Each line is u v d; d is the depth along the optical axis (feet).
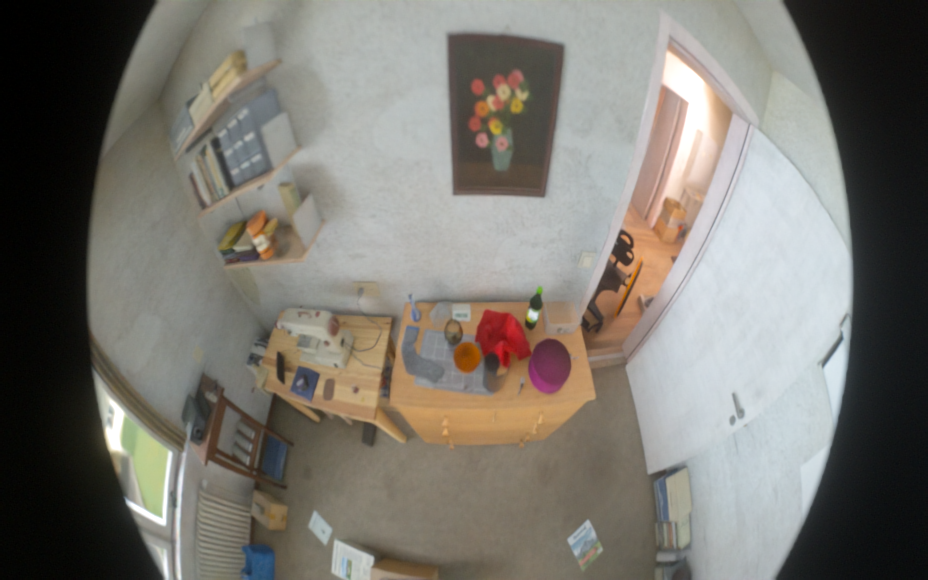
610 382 5.604
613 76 1.616
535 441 4.915
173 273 1.629
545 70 1.702
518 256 3.268
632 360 5.455
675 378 3.573
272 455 3.798
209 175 1.386
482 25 1.486
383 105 1.947
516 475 4.471
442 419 3.292
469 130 2.146
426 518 3.893
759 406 1.058
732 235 2.017
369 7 1.272
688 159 7.052
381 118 2.034
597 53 1.505
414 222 2.907
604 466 4.290
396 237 3.056
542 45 1.537
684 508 2.280
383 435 4.990
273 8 0.895
